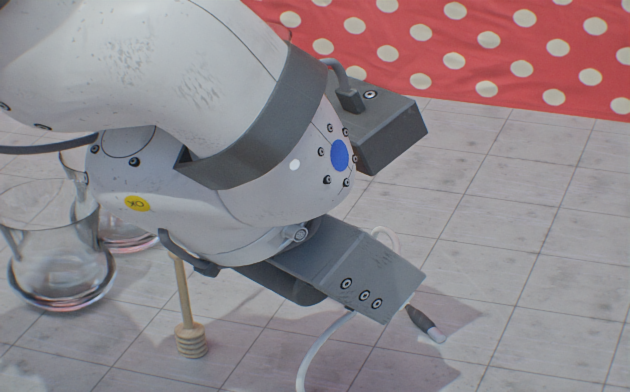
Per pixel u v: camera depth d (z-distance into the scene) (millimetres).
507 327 866
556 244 959
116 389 816
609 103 1134
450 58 1160
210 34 488
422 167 1075
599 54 1104
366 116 650
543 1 1088
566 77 1132
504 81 1157
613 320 868
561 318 873
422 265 939
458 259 945
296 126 520
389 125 645
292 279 666
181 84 488
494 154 1092
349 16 1165
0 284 930
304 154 540
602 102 1136
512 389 804
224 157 517
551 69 1131
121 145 569
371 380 818
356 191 1041
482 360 833
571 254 946
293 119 519
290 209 556
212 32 489
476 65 1156
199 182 549
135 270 944
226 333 870
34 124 531
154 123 506
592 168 1065
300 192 548
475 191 1036
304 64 536
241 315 889
